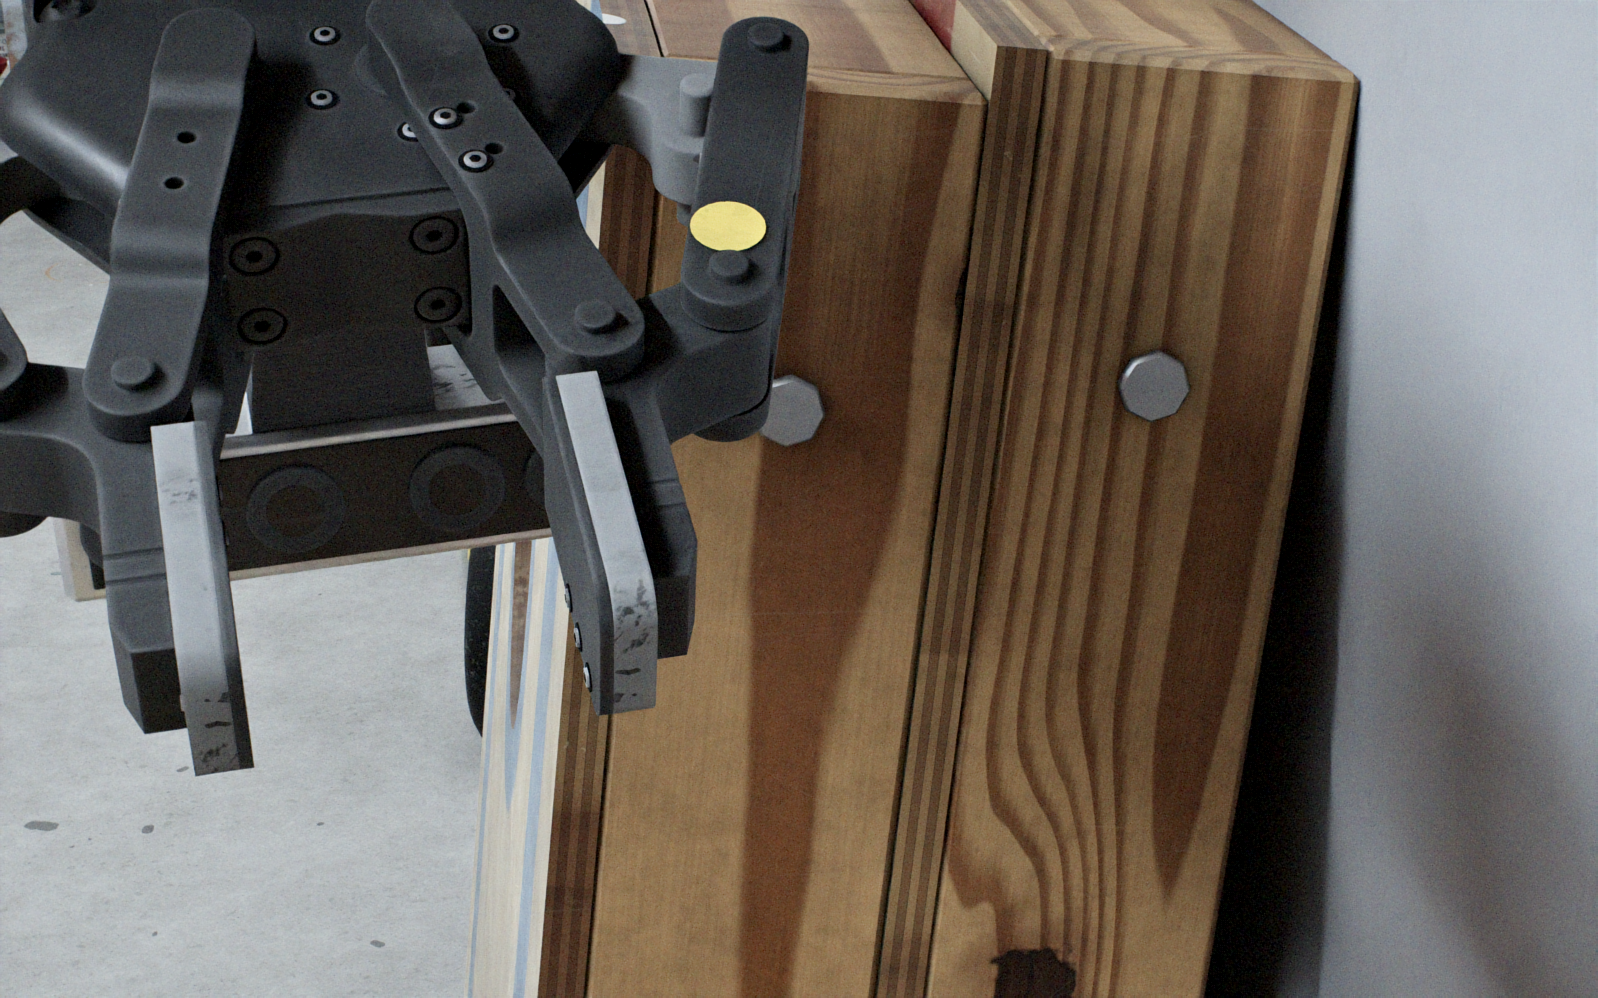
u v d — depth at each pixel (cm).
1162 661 71.3
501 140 35.6
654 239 66.2
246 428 42.4
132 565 31.6
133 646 30.7
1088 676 71.2
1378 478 67.4
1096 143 66.4
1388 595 67.2
